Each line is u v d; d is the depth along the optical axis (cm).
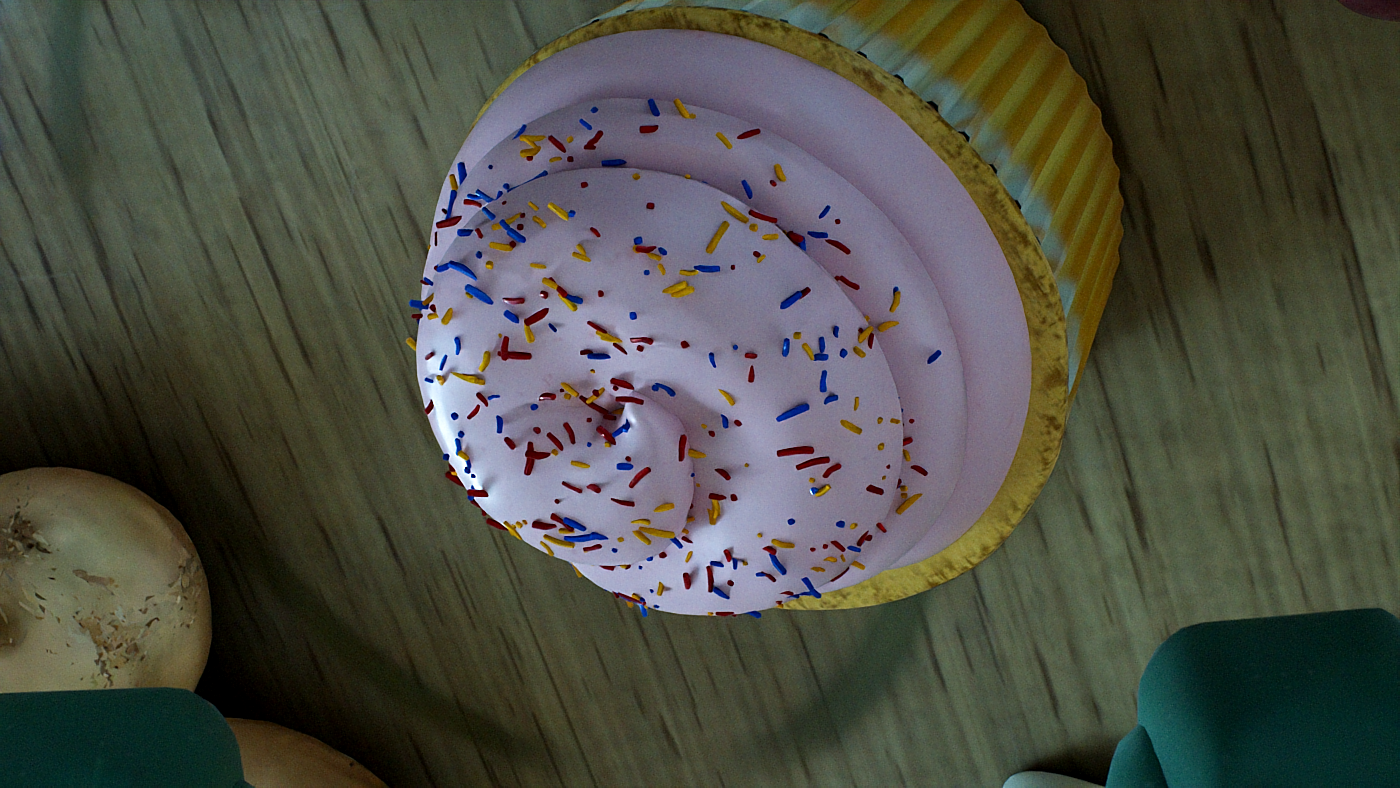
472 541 33.2
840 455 23.5
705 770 33.4
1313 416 27.1
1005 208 23.7
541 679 33.9
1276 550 28.1
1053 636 30.0
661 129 23.4
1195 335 27.3
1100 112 26.3
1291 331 26.7
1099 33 26.0
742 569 24.6
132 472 35.3
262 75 30.9
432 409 24.7
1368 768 13.7
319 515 34.1
